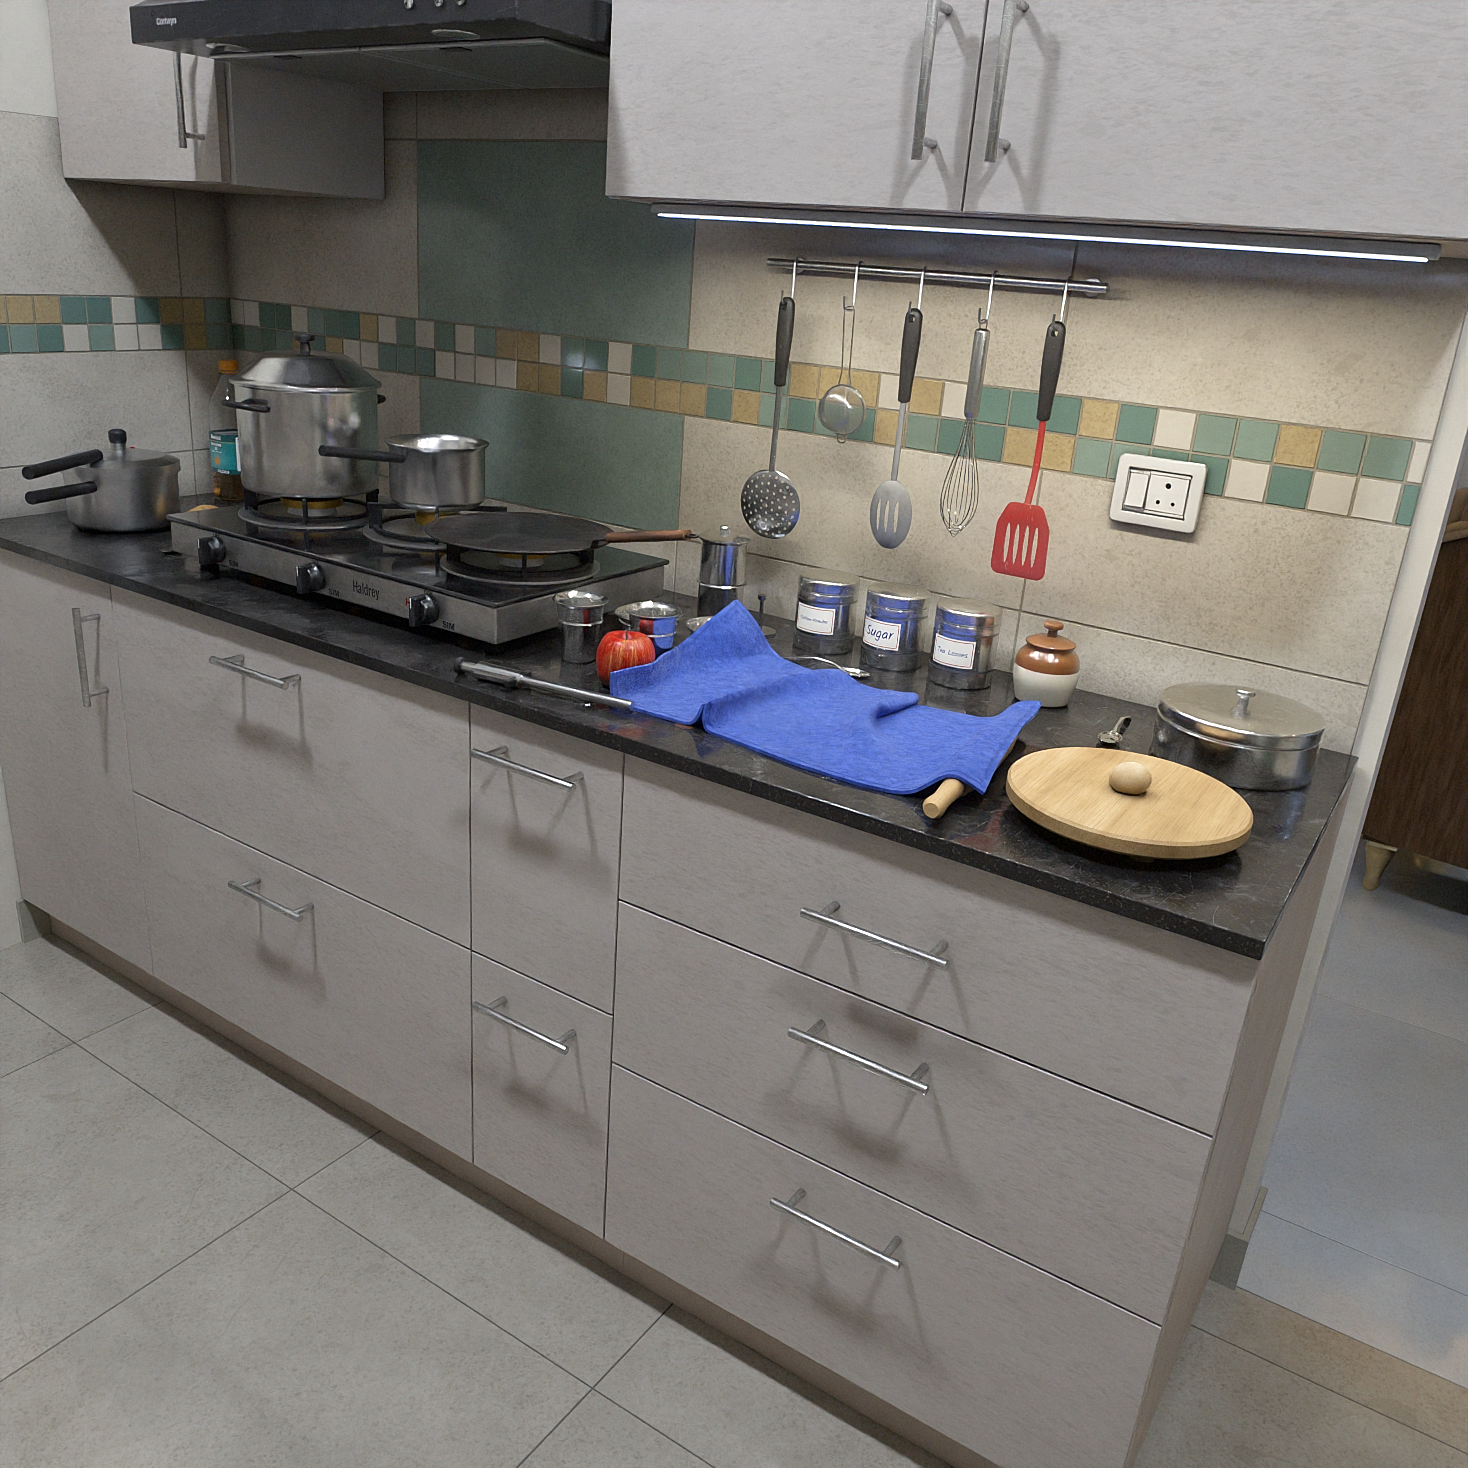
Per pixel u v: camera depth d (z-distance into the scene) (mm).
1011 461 1693
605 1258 1796
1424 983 2726
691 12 1421
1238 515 1548
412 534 1951
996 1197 1319
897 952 1253
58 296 2215
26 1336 1601
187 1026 2261
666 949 1492
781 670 1689
